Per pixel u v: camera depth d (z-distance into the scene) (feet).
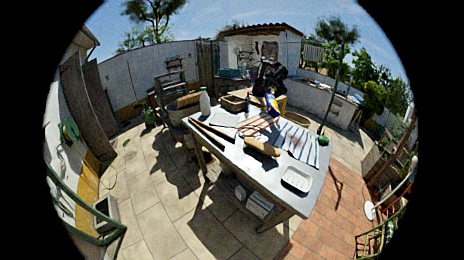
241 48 13.301
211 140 1.946
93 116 3.167
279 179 1.335
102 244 1.158
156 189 3.808
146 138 6.403
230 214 3.267
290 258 1.913
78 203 0.817
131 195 3.392
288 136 1.915
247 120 2.448
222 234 2.742
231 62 14.196
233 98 3.264
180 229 2.757
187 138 6.144
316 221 2.676
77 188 1.519
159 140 6.233
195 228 2.845
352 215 2.303
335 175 4.015
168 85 4.543
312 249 1.941
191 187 4.035
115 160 4.768
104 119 5.678
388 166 1.789
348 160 4.590
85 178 2.331
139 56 6.659
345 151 5.180
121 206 2.882
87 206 1.073
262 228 2.287
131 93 7.936
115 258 1.110
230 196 3.148
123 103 7.733
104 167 4.230
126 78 6.864
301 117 6.813
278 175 1.383
